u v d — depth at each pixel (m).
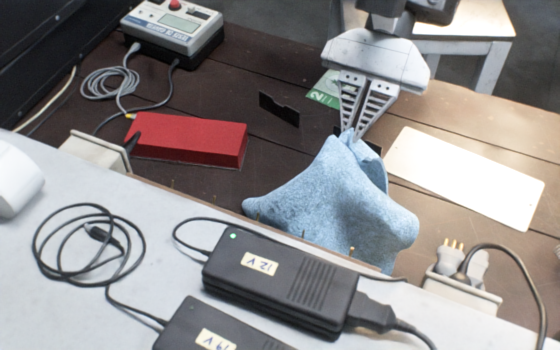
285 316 0.463
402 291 0.492
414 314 0.478
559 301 0.687
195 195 0.791
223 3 2.533
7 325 0.469
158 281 0.497
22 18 0.812
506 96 2.134
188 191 0.796
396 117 0.897
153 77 0.958
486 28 1.082
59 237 0.527
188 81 0.951
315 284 0.459
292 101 0.920
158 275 0.501
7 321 0.471
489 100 0.925
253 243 0.485
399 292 0.491
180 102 0.917
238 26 1.055
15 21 0.802
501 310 0.679
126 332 0.466
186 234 0.530
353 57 0.623
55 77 0.927
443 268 0.682
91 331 0.466
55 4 0.862
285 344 0.427
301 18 2.460
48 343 0.459
